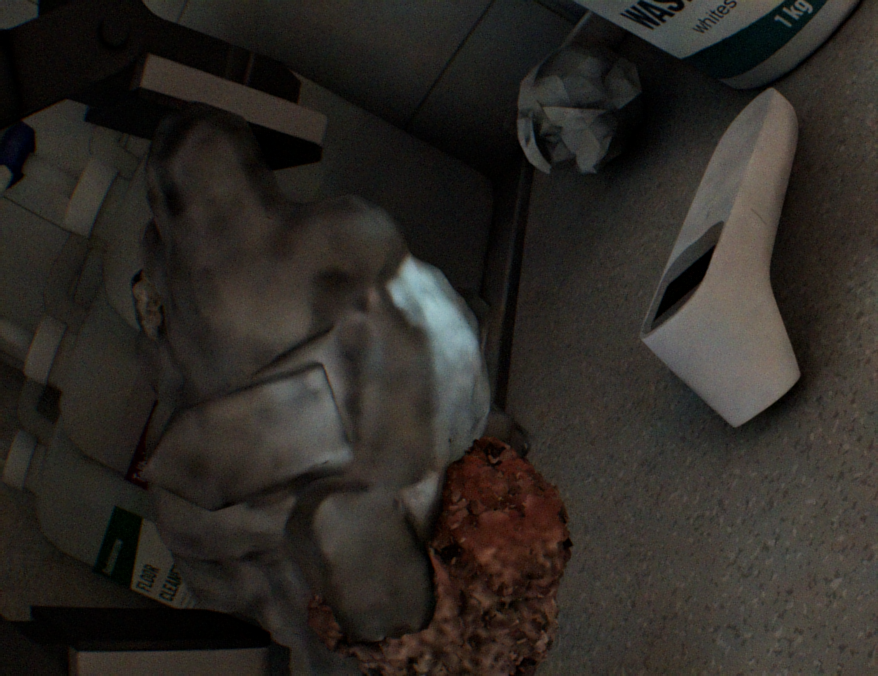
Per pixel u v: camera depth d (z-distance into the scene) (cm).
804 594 30.5
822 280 36.6
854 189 37.5
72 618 12.9
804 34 43.5
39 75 10.9
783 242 39.8
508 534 14.7
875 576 28.5
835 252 36.7
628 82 54.2
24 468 70.2
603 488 43.1
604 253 53.8
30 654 11.0
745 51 44.3
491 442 15.4
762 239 35.6
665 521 38.2
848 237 36.5
